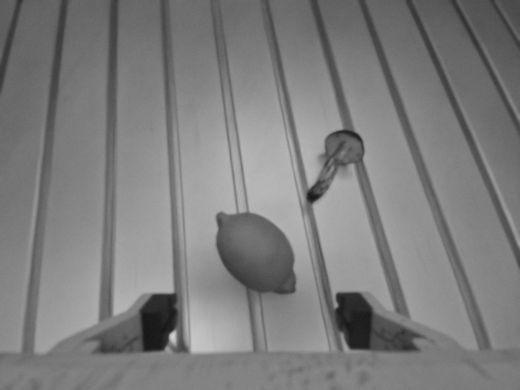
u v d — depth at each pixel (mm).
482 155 221
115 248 192
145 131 221
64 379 52
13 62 241
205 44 251
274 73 243
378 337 91
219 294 183
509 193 210
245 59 246
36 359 58
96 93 232
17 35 251
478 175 214
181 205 215
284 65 245
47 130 224
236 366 55
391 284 199
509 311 183
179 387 50
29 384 50
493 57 252
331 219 201
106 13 260
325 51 266
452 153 220
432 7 271
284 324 178
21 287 183
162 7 270
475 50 254
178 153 229
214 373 53
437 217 211
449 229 201
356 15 265
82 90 232
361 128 226
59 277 185
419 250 195
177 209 214
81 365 56
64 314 178
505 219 207
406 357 58
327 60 263
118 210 200
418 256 194
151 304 97
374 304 96
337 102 248
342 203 205
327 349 174
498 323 181
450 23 264
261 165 214
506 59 252
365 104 233
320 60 247
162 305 97
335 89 252
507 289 188
